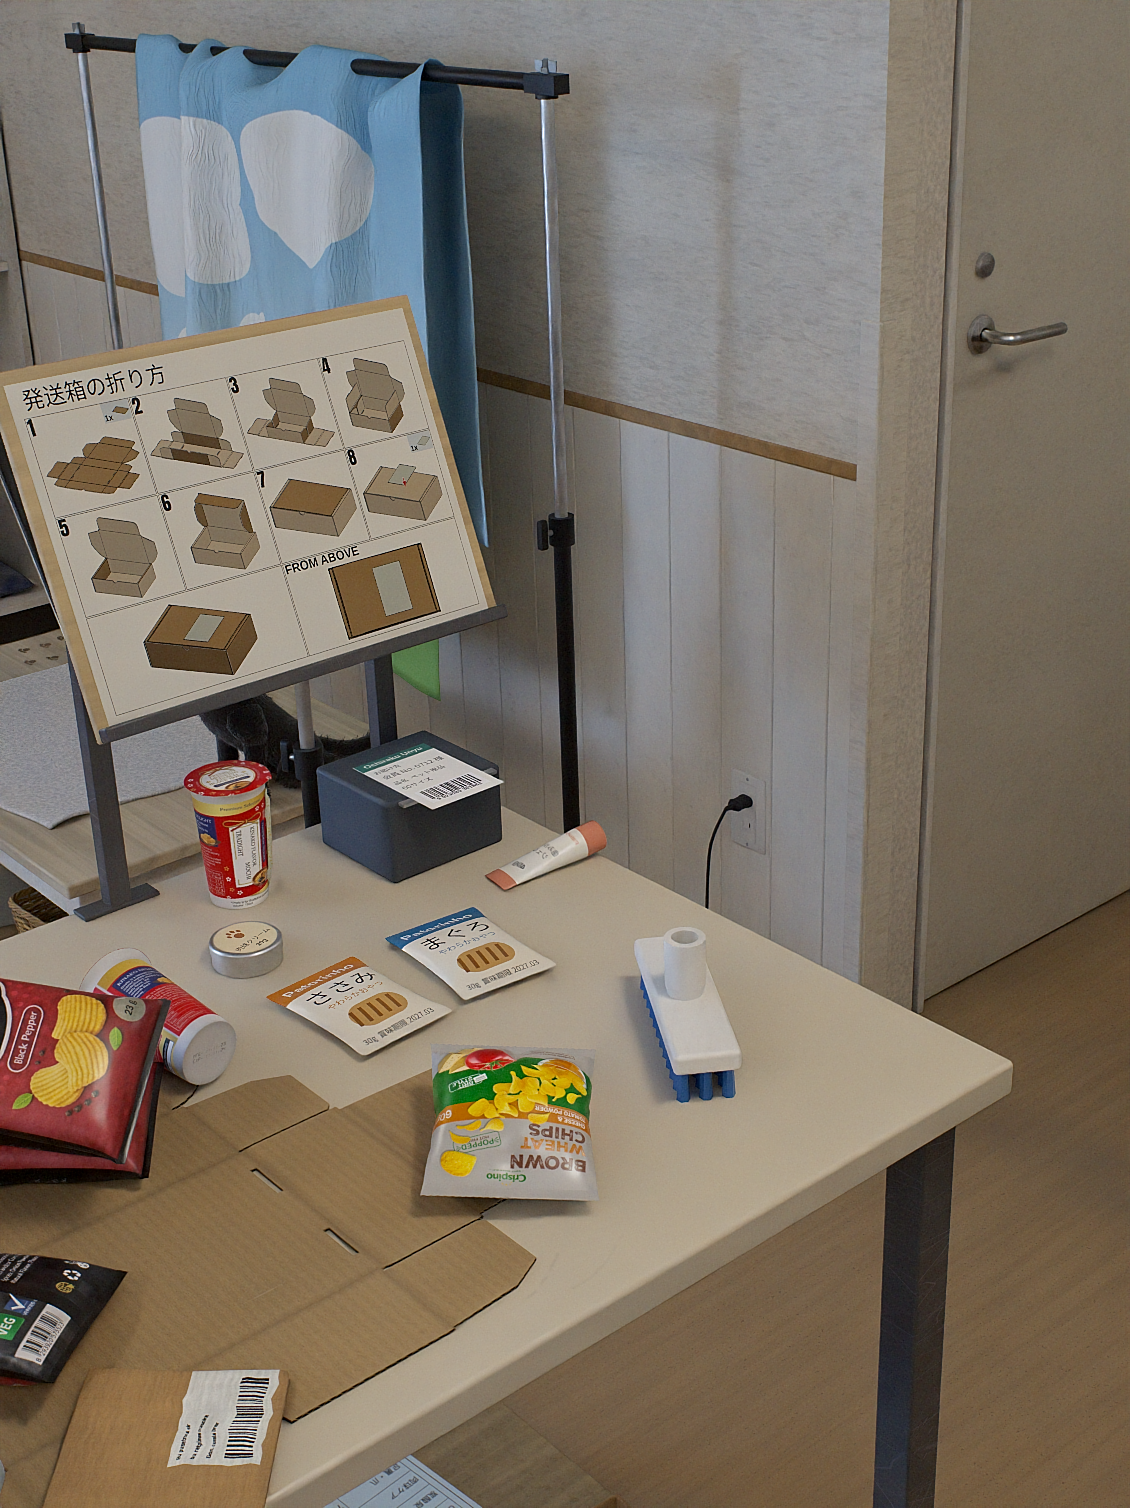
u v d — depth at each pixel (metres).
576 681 3.187
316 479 1.618
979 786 2.937
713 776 2.993
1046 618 2.920
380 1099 1.406
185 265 3.214
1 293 4.339
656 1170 1.325
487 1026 1.495
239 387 1.583
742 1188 1.304
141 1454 1.092
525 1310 1.202
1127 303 2.820
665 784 3.088
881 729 2.725
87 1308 1.177
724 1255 1.271
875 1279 2.443
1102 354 2.818
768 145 2.548
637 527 2.962
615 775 3.180
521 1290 1.219
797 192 2.534
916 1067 1.426
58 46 3.889
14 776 2.948
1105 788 3.163
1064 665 2.986
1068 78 2.593
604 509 3.009
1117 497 2.946
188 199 3.159
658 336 2.810
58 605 1.485
